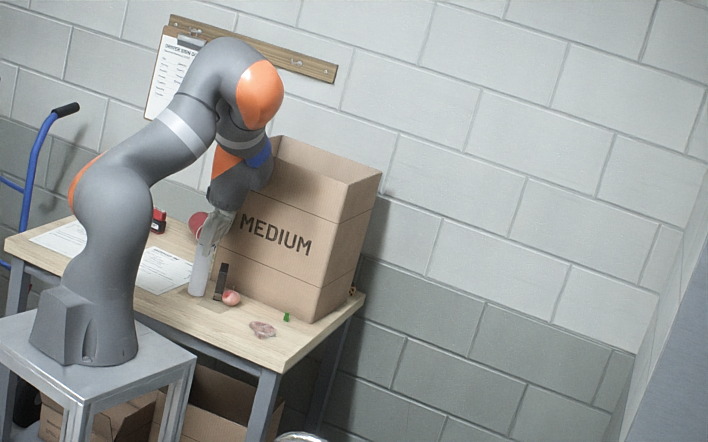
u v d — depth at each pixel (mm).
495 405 2904
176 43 2959
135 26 3058
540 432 2872
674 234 2614
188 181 3108
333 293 2721
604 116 2614
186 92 2115
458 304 2877
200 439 2730
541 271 2768
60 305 2043
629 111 2588
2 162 3363
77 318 2071
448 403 2956
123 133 3157
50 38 3182
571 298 2754
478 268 2832
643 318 2692
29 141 3301
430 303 2907
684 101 2530
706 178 2435
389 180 2870
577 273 2733
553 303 2775
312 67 2860
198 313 2517
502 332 2848
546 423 2859
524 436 2893
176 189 3130
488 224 2794
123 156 2094
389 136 2841
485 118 2731
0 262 3049
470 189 2790
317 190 2554
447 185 2812
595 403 2793
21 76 3257
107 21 3091
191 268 2784
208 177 3079
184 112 2091
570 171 2679
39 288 3422
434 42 2735
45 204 3332
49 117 2909
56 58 3190
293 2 2856
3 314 3512
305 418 3144
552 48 2624
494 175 2757
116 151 2099
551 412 2847
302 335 2560
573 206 2697
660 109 2557
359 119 2862
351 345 3029
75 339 2080
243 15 2920
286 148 2848
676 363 1771
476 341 2882
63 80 3198
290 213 2599
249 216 2650
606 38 2568
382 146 2855
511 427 2901
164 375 2199
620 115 2598
